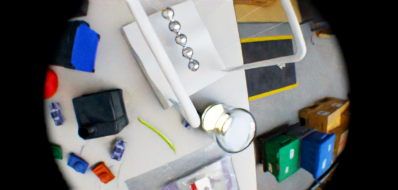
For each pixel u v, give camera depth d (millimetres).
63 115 227
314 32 1649
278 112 1582
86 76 234
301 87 1663
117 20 237
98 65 238
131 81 260
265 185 1695
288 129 1490
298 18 1281
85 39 194
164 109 286
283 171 1251
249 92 1410
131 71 258
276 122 1592
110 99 197
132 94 264
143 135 280
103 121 197
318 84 1782
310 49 1648
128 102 263
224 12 298
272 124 1575
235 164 362
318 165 1101
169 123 293
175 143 303
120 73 252
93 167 255
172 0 262
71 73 224
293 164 1288
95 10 221
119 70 251
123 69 253
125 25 243
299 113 1691
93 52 221
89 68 218
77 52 183
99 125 196
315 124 1510
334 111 1395
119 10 235
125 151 272
